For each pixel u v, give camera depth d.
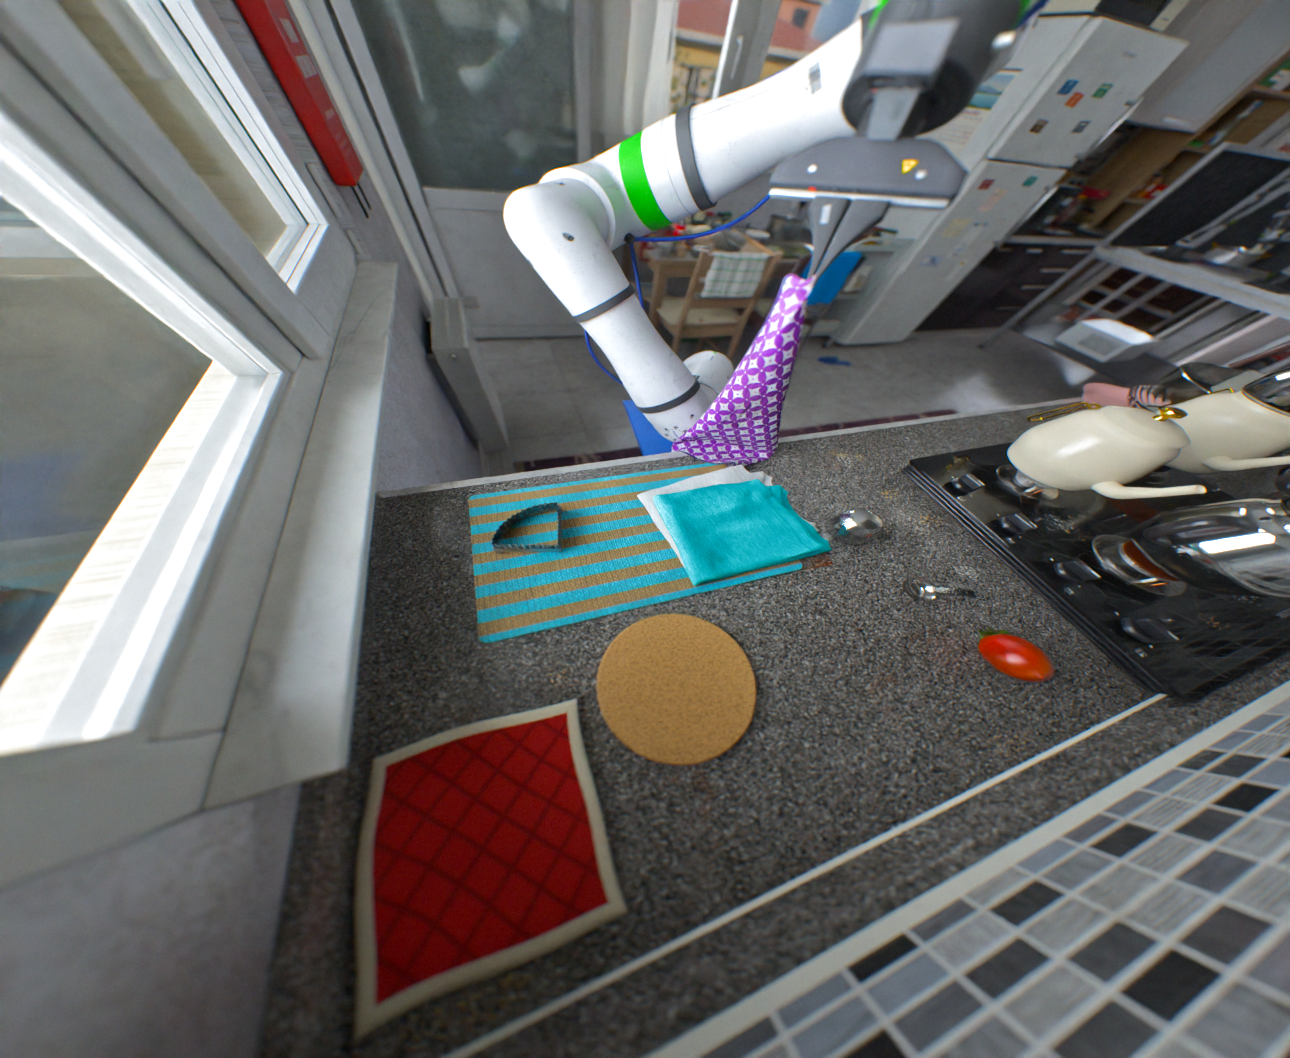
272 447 0.393
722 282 1.624
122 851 0.176
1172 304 3.702
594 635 0.421
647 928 0.281
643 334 0.535
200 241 0.363
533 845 0.300
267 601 0.325
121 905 0.170
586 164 0.469
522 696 0.374
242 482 0.348
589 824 0.309
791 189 0.339
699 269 1.542
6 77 0.243
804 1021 0.218
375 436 0.471
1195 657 0.439
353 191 0.749
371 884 0.276
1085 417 0.521
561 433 1.842
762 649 0.429
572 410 1.972
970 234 2.087
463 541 0.483
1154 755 0.353
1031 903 0.251
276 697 0.280
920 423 0.776
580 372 2.221
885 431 0.744
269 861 0.242
